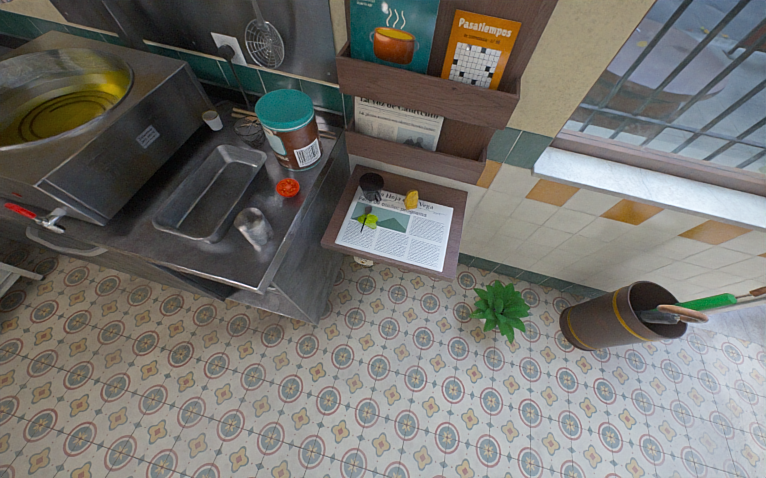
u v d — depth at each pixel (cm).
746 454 133.2
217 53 88.1
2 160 58.4
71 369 130.5
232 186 83.3
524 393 139.5
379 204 106.9
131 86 72.9
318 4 68.5
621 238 114.1
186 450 118.8
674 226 101.1
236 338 142.5
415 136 89.6
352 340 146.2
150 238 72.9
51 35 82.5
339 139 98.3
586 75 67.3
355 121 90.8
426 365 142.7
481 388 139.2
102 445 117.6
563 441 130.4
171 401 127.1
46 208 69.8
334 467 119.5
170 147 82.6
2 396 123.5
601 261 131.8
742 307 131.4
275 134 75.1
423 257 96.7
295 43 78.6
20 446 115.5
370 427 127.6
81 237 71.7
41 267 153.5
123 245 71.4
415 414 131.5
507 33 61.6
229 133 94.6
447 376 140.8
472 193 114.4
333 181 103.4
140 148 74.3
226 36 82.1
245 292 138.7
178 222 75.3
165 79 76.3
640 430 135.0
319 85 89.2
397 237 100.0
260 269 70.8
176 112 81.7
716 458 131.5
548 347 151.8
